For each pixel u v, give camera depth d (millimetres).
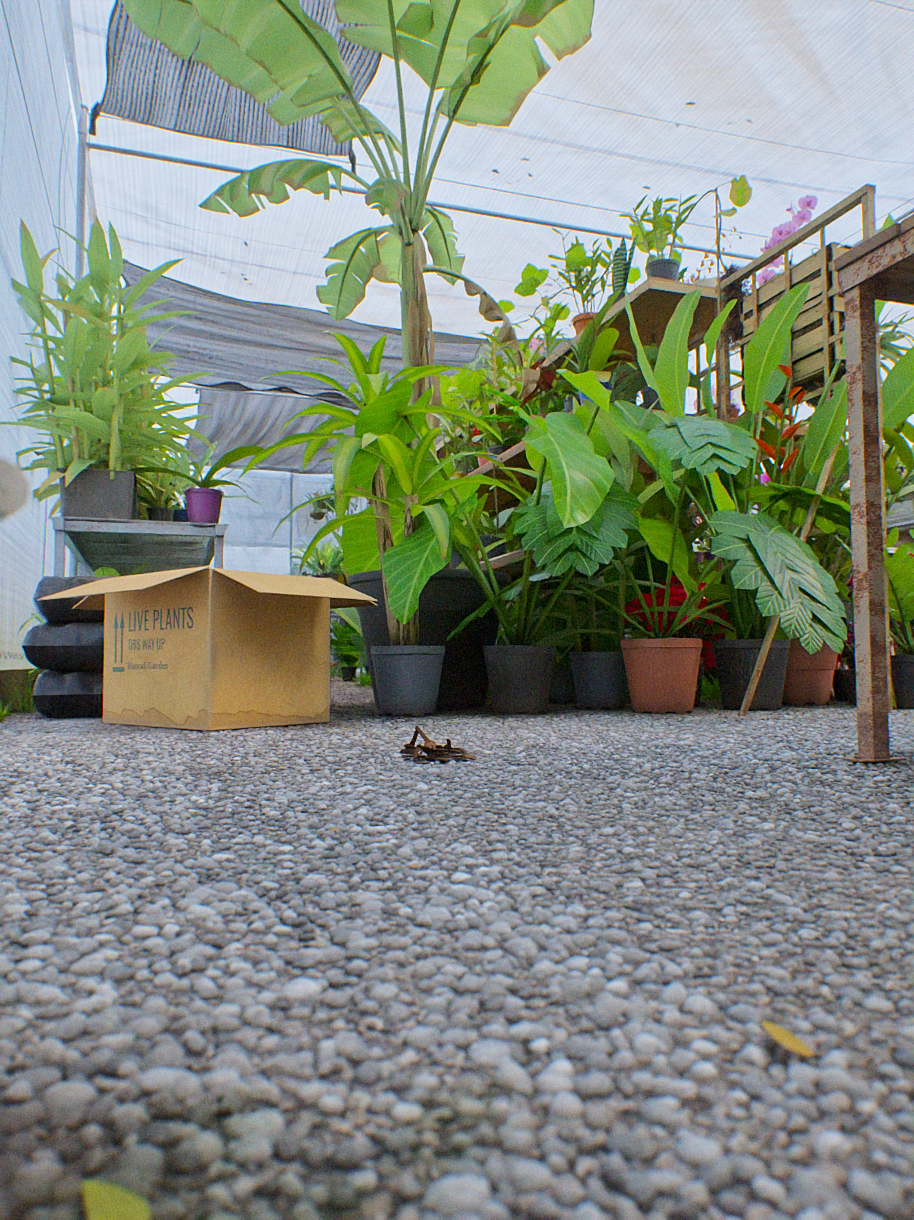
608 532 2440
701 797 1070
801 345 3238
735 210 3573
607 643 3533
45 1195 275
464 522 3774
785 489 2845
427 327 3400
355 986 459
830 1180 280
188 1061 374
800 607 2381
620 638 3057
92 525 3281
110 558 4263
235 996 438
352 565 3207
